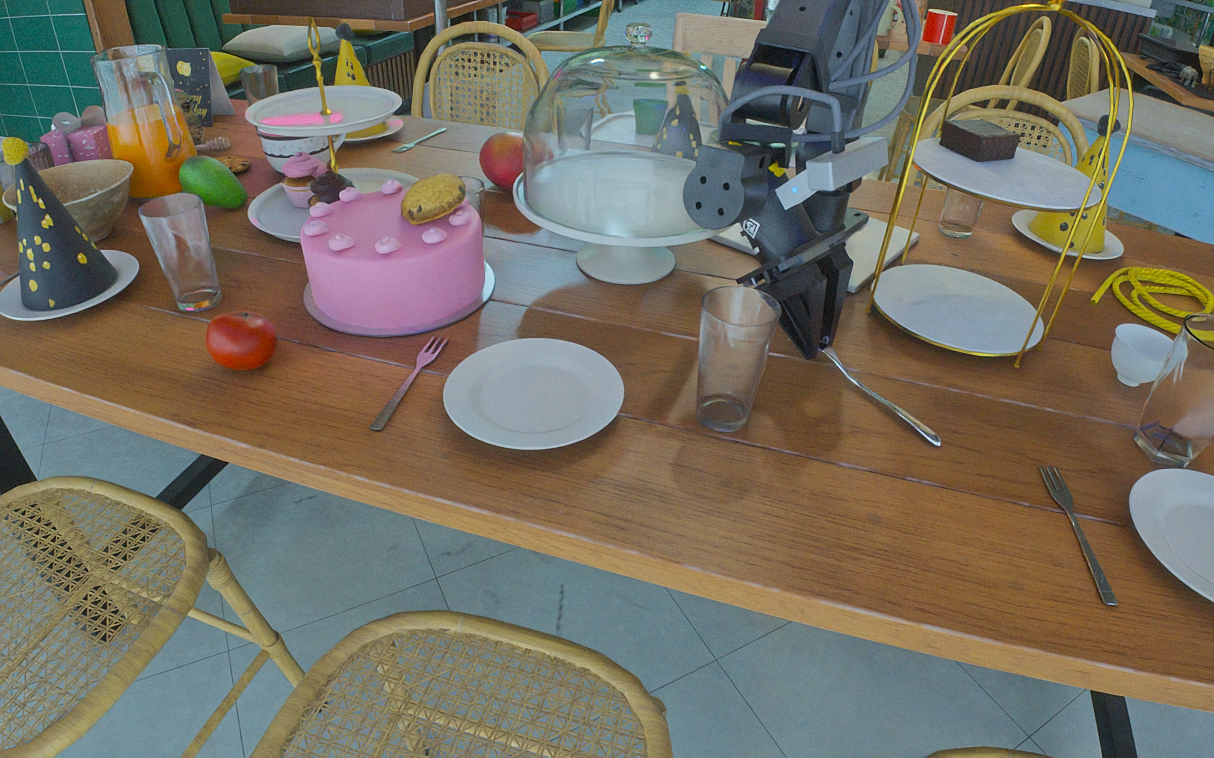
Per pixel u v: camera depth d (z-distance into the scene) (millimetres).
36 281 716
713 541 523
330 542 1436
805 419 645
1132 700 1180
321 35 3063
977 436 633
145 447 1636
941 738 1135
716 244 939
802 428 634
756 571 502
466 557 1421
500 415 622
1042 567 509
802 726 1154
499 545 1450
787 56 682
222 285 806
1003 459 608
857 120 829
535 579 1384
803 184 633
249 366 655
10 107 1902
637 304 803
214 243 893
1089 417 662
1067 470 598
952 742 1129
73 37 1689
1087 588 493
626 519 538
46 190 702
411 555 1419
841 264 677
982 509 558
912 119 2623
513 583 1374
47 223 705
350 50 1167
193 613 1037
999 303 799
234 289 799
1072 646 452
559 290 822
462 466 578
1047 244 950
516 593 1355
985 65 3488
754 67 636
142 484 1537
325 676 729
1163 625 464
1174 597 484
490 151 1017
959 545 526
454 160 1167
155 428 620
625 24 6476
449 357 704
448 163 1154
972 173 675
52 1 1642
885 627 479
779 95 624
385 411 626
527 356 688
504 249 904
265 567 1375
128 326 729
